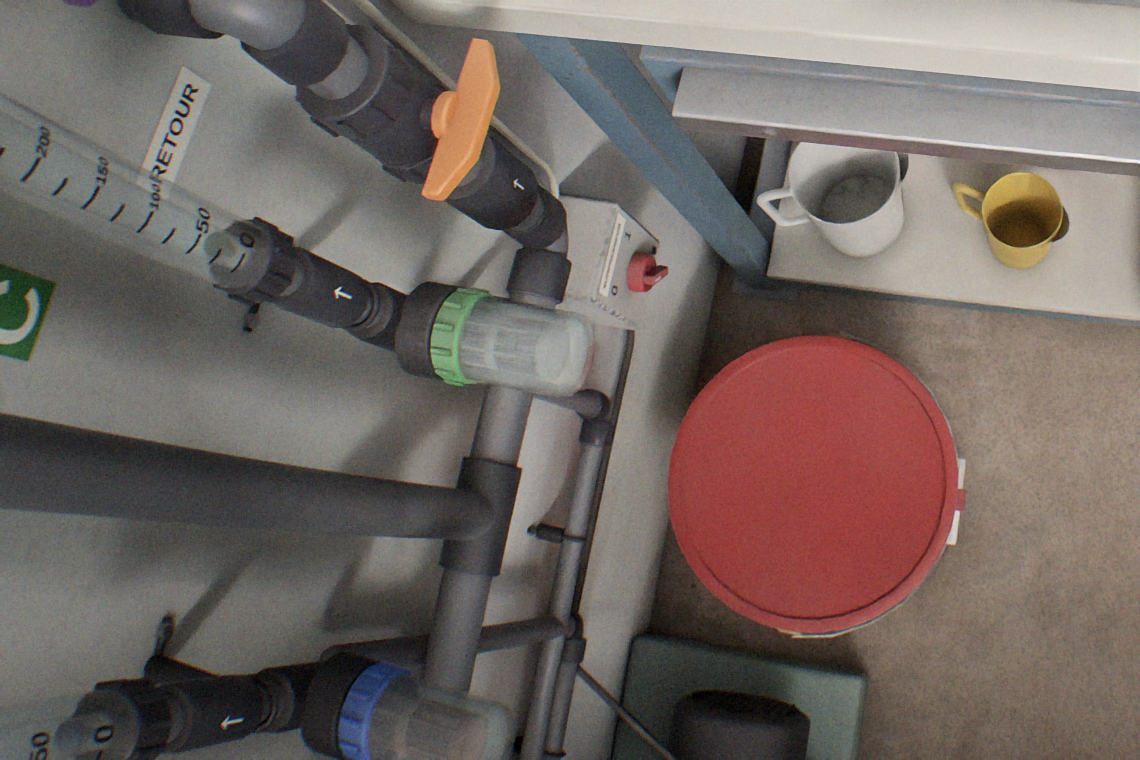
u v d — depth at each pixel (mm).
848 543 958
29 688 340
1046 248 1174
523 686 835
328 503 440
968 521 1207
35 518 347
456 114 493
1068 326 1304
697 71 632
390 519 493
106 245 387
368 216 583
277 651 498
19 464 273
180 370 433
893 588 937
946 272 1242
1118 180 1280
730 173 1377
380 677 433
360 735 412
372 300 483
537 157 789
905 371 1025
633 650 1095
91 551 375
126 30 392
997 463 1235
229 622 461
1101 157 595
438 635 573
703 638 1159
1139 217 1258
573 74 722
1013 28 537
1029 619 1153
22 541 340
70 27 362
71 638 362
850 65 621
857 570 946
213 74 448
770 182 1323
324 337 545
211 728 356
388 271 607
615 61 752
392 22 610
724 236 1100
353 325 478
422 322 498
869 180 1295
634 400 1083
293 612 514
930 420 1005
